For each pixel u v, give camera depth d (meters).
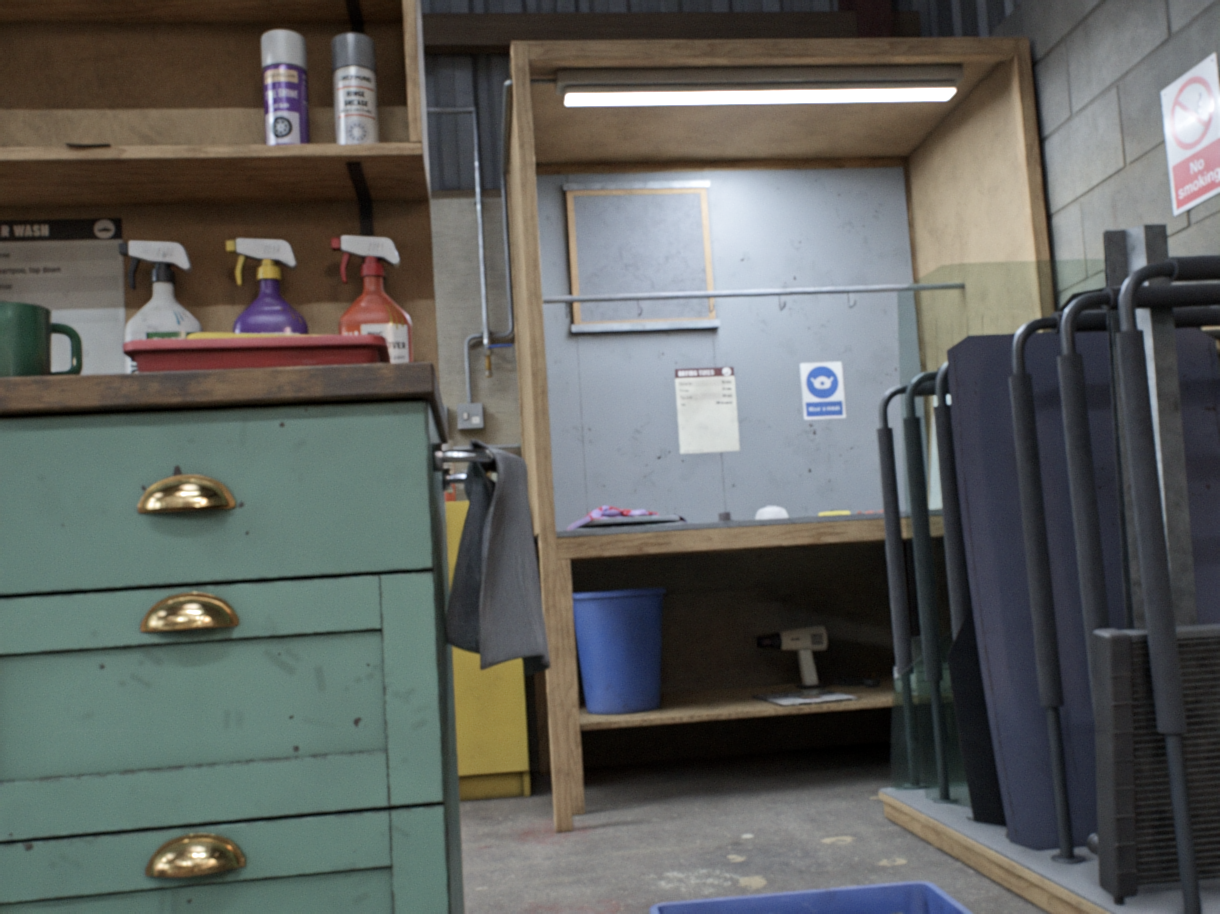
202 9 1.756
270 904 1.256
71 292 1.735
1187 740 1.834
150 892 1.243
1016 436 2.200
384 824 1.270
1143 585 1.803
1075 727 2.282
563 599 3.187
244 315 1.660
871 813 2.931
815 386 4.044
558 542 3.201
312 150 1.603
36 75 1.762
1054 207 3.240
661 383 3.982
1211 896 1.866
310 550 1.290
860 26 4.269
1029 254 3.263
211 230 1.769
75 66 1.771
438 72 4.277
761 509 3.804
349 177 1.692
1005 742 2.258
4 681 1.247
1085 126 3.060
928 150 3.997
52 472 1.267
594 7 4.371
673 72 3.325
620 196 4.007
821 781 3.401
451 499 3.619
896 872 2.367
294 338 1.339
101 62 1.776
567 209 3.995
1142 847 1.833
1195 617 2.060
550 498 3.010
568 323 3.966
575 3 4.370
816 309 4.074
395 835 1.270
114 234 1.751
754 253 4.068
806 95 3.398
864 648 4.036
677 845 2.716
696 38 4.323
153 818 1.243
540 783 3.661
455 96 4.276
